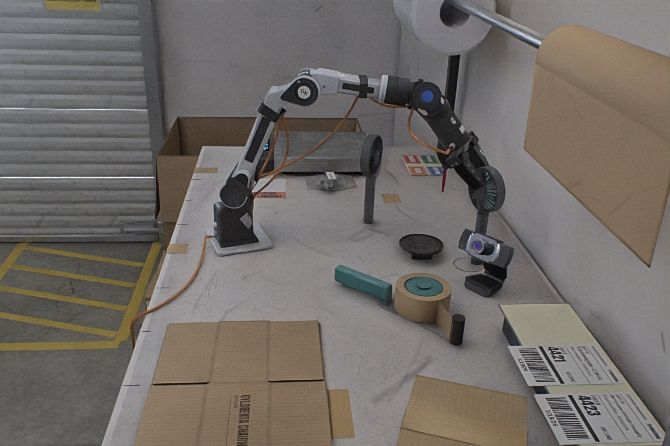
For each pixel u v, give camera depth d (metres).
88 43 3.039
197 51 3.147
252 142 1.397
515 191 1.633
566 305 1.200
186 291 1.317
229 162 2.013
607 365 1.038
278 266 1.423
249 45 3.153
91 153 3.263
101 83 3.126
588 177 0.820
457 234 1.598
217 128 3.065
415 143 2.844
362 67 3.242
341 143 2.020
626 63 0.757
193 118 3.035
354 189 1.843
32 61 3.056
